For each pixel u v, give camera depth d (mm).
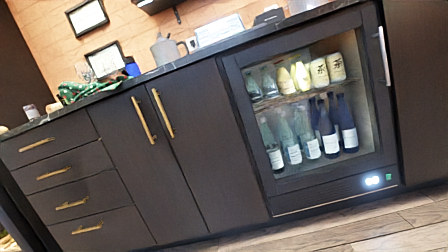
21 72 1182
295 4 907
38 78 1282
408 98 628
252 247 812
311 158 858
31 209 1020
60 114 720
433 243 577
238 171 747
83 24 1202
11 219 925
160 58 877
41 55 1287
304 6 879
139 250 996
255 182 755
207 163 748
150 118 717
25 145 795
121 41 1223
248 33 596
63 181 829
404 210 726
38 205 880
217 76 658
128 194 818
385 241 638
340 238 710
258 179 775
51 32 1239
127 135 743
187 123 711
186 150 740
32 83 1232
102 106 719
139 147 753
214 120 700
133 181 798
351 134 811
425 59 592
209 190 780
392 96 647
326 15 601
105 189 821
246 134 742
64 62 1288
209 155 739
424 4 552
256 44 642
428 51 585
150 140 693
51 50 1272
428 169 689
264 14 837
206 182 771
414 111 638
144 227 861
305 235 779
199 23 1162
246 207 789
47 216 895
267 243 806
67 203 859
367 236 679
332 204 835
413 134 659
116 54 1239
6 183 949
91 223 882
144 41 1213
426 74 604
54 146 784
